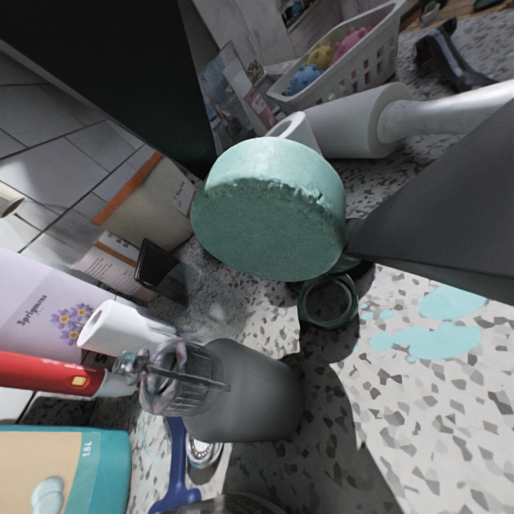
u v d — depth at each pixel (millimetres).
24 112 371
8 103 354
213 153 91
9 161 308
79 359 179
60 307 181
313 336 127
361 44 210
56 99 453
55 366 151
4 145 313
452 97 123
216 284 227
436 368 87
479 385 78
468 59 183
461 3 1109
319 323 119
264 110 262
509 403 72
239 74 248
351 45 245
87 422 227
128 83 53
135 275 197
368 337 109
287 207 62
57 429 144
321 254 78
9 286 161
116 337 172
